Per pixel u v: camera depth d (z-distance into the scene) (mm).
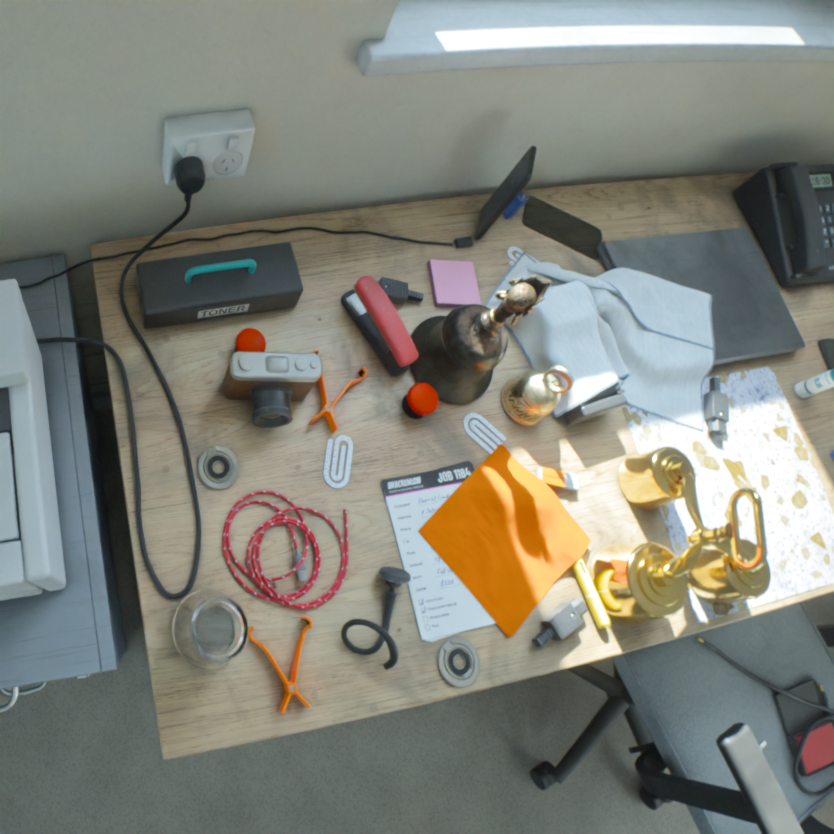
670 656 994
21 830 1319
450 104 776
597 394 795
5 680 755
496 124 824
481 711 1396
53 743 1375
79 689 1411
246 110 732
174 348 860
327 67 692
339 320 876
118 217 897
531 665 732
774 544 777
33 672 758
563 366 805
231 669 732
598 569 754
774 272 912
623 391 796
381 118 785
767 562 707
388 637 700
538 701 1401
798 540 778
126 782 1351
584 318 812
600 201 950
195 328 870
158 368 843
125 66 649
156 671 731
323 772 1358
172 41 629
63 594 787
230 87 700
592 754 1363
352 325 873
